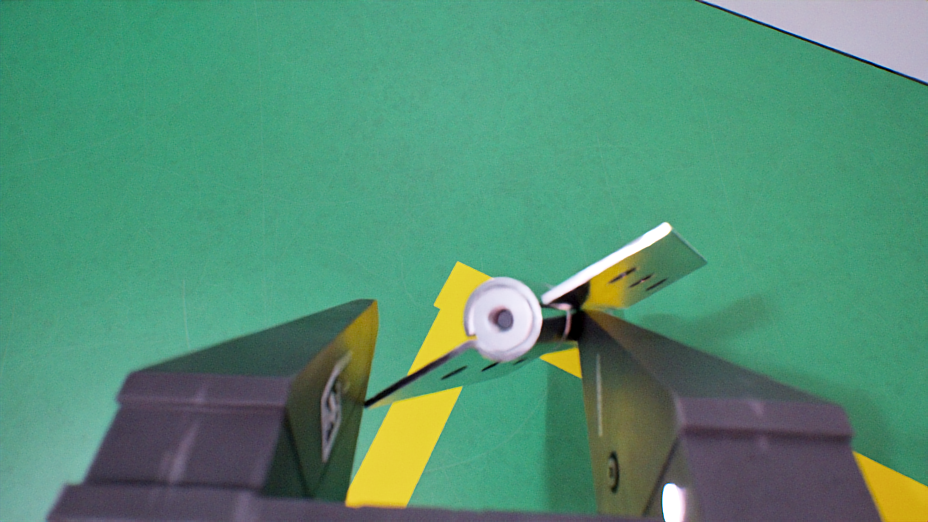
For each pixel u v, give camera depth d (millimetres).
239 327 336
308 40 402
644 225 358
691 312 340
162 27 404
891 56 388
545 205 362
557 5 413
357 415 165
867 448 316
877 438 318
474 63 396
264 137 376
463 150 374
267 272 347
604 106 386
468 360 179
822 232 357
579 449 315
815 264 350
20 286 343
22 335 333
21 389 324
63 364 328
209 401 98
